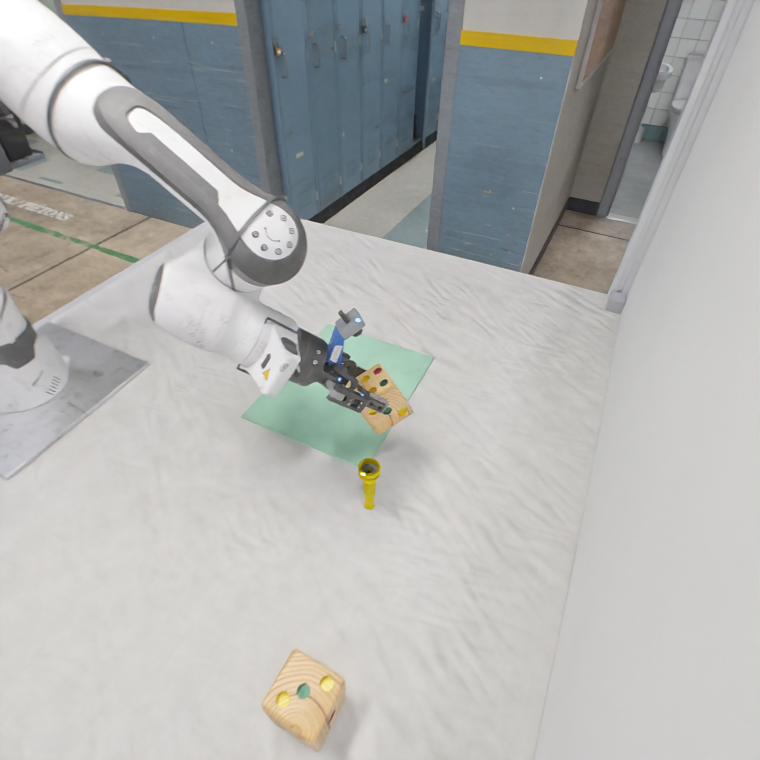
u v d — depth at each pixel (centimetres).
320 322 110.9
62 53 45.8
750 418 30.0
